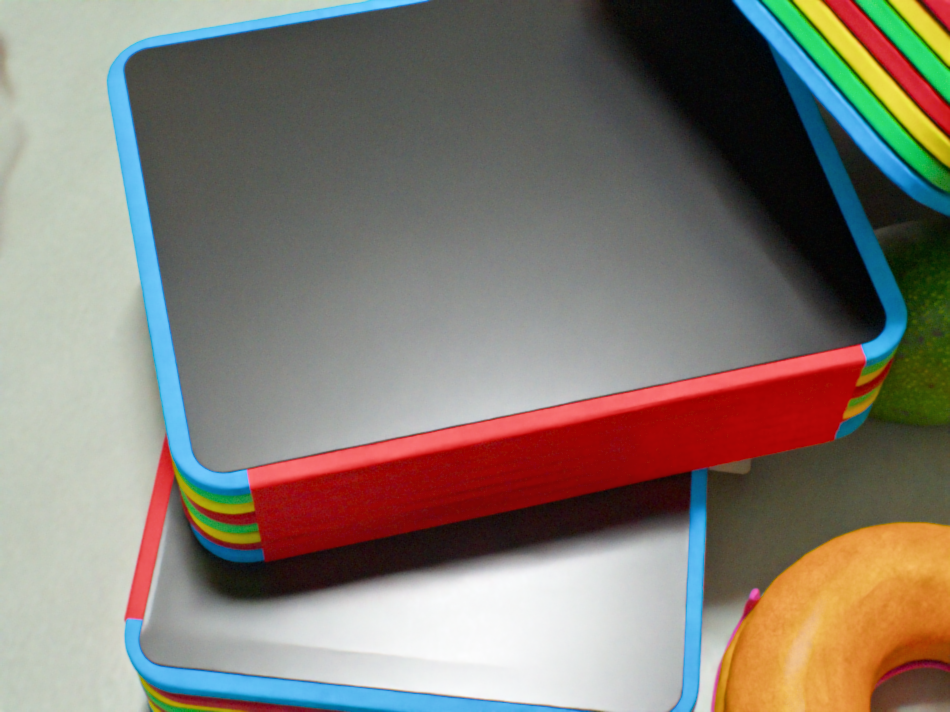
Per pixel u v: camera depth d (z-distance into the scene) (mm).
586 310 406
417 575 413
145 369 491
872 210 526
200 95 437
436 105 437
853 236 419
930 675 448
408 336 401
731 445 422
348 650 403
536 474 408
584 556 417
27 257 510
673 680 401
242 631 405
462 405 391
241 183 423
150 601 408
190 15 561
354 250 413
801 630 412
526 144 431
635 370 397
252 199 420
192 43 446
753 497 474
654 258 414
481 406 391
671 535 421
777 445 429
